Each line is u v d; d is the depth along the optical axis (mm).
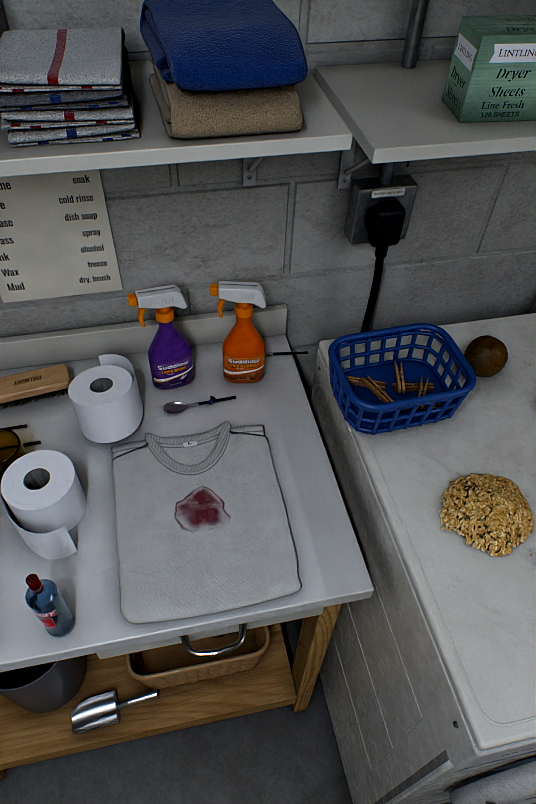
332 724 1512
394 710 967
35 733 1375
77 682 1405
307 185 1013
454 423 982
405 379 1040
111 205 965
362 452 945
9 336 1124
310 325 1268
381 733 1064
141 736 1419
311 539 928
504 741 673
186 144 649
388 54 876
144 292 973
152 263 1066
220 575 874
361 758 1245
